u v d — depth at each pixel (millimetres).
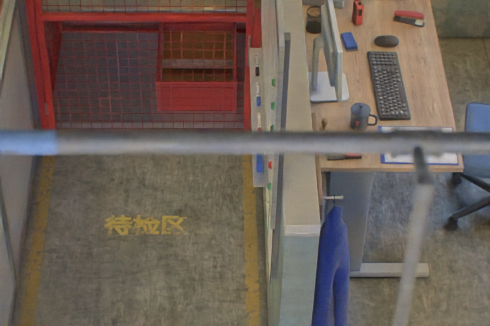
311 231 4202
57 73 5864
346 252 4538
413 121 5259
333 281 4636
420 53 5580
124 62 6461
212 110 6197
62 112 6177
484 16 6739
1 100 5119
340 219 4420
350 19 5740
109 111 6192
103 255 5648
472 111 5720
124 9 5642
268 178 4588
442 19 6746
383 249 5720
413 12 5695
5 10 5363
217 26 6555
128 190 5942
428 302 5506
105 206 5864
